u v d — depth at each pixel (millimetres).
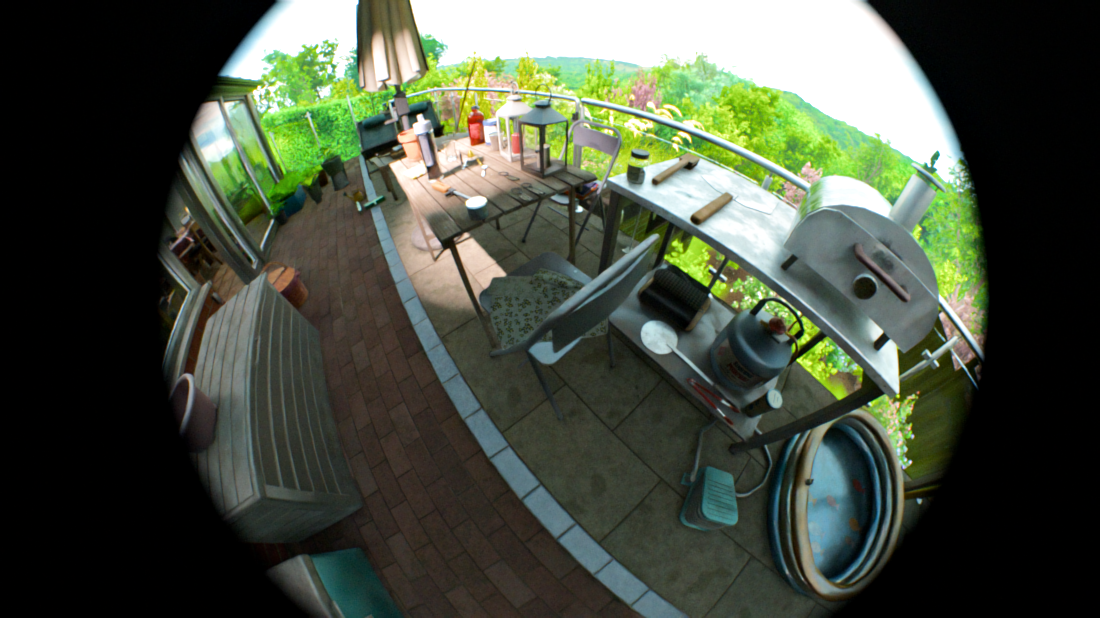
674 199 667
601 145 1355
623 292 601
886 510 418
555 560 640
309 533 456
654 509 772
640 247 530
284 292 1121
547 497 805
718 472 798
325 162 2233
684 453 919
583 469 884
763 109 5778
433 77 5661
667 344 1095
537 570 609
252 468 276
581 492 823
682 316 1125
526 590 550
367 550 532
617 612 492
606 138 1298
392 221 1939
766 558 554
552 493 817
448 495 768
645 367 1189
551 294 868
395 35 697
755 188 815
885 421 1385
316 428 697
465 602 483
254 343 535
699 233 586
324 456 639
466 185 843
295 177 2141
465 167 978
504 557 633
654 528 720
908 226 223
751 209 689
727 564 576
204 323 537
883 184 11762
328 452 679
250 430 343
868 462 684
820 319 415
